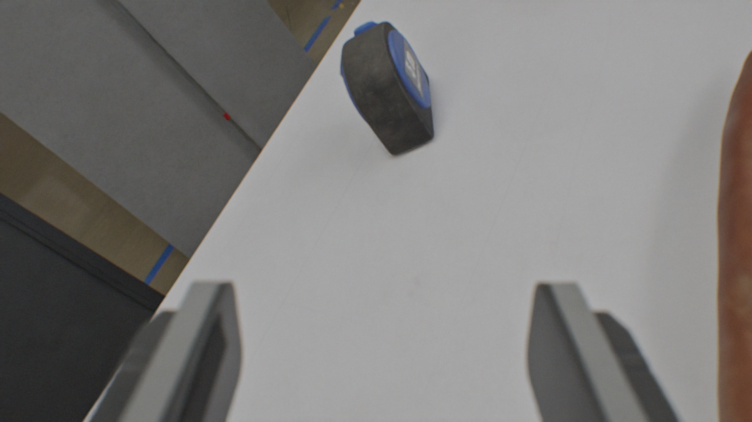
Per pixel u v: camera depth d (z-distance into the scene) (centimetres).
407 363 29.0
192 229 191.4
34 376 144.7
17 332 143.8
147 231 254.2
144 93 176.6
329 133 46.0
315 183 42.8
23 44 153.2
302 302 35.7
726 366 19.2
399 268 33.2
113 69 169.7
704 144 27.9
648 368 9.4
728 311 20.2
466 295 29.6
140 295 159.9
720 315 20.6
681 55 32.0
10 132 487.4
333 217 39.2
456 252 31.7
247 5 198.8
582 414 8.5
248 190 47.1
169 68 181.4
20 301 145.0
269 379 33.2
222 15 192.6
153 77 178.1
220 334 10.2
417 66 39.8
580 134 32.3
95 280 155.3
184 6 183.1
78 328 151.6
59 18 158.7
